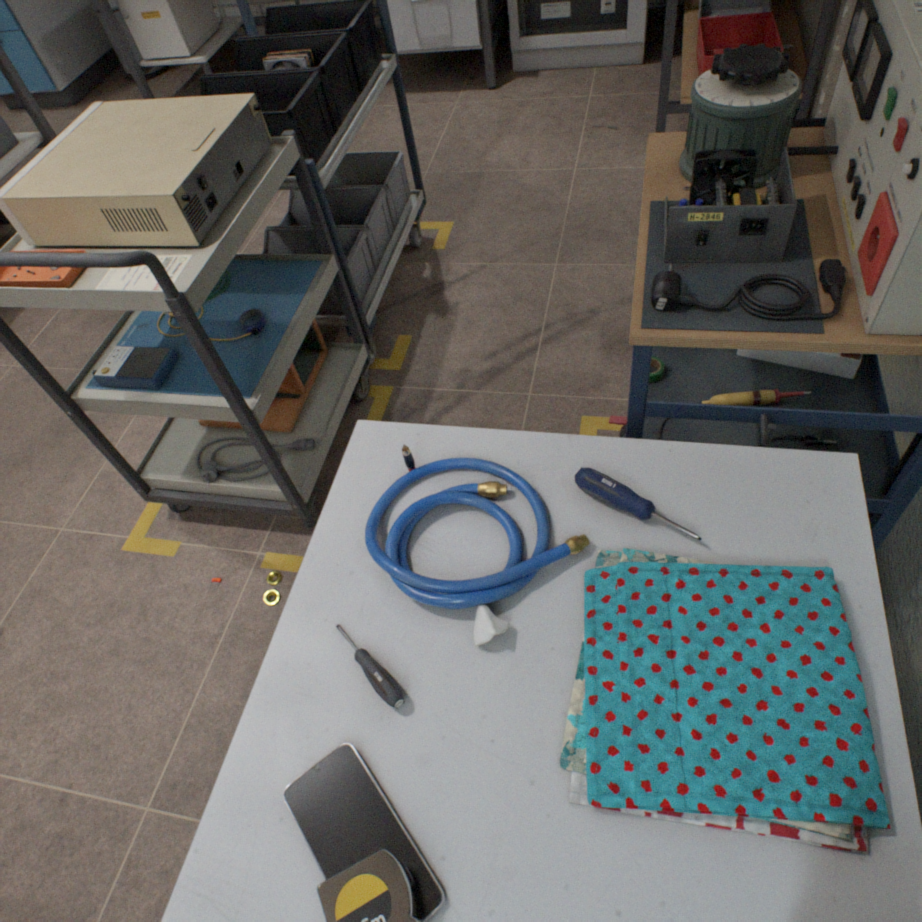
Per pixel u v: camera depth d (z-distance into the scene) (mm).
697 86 963
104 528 1816
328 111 1674
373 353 2046
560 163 2626
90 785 1397
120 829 1336
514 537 761
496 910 561
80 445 2028
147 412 1418
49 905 1270
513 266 2269
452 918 562
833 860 550
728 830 573
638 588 693
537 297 2153
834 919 527
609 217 2364
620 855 572
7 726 1504
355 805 616
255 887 596
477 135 2855
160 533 1779
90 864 1304
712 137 962
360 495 847
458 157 2764
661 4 3245
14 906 1277
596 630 679
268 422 1705
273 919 579
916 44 720
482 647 703
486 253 2335
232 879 602
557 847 583
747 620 657
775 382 1216
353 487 857
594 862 572
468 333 2094
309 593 771
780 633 645
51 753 1451
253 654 1528
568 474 823
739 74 901
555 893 562
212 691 1487
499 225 2427
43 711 1514
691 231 875
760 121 924
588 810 597
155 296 1127
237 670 1509
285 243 2036
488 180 2624
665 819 582
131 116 1335
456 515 809
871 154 825
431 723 662
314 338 1807
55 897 1277
